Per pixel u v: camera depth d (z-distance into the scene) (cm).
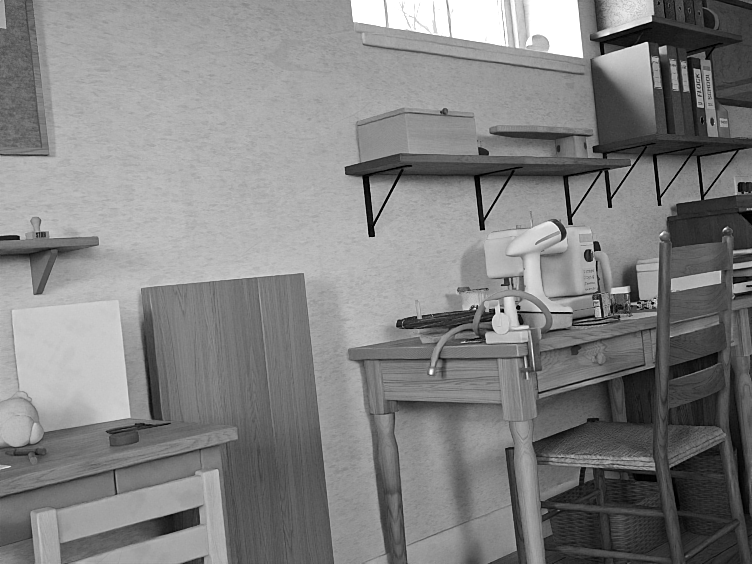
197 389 213.2
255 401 224.2
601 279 353.6
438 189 293.4
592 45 361.3
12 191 199.3
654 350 265.6
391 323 274.6
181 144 229.2
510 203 318.4
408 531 273.1
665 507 217.0
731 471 243.8
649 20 341.4
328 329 257.5
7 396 195.3
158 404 207.5
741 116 447.0
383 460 256.2
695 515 252.7
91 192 211.8
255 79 246.5
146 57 224.3
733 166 437.3
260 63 248.1
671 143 353.1
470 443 294.9
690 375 224.3
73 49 211.4
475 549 289.8
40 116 203.1
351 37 272.0
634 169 376.1
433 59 296.4
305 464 233.3
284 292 232.7
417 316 263.1
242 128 242.4
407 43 286.0
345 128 267.7
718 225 371.7
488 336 222.1
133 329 216.4
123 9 221.0
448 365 236.9
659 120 340.9
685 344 221.4
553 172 324.2
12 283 197.8
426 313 285.4
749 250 346.4
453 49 300.9
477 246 304.6
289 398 231.3
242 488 219.8
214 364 216.9
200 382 213.9
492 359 226.3
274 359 229.0
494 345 220.4
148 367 218.4
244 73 244.2
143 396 216.9
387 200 265.6
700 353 225.4
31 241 187.5
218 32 239.4
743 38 452.5
